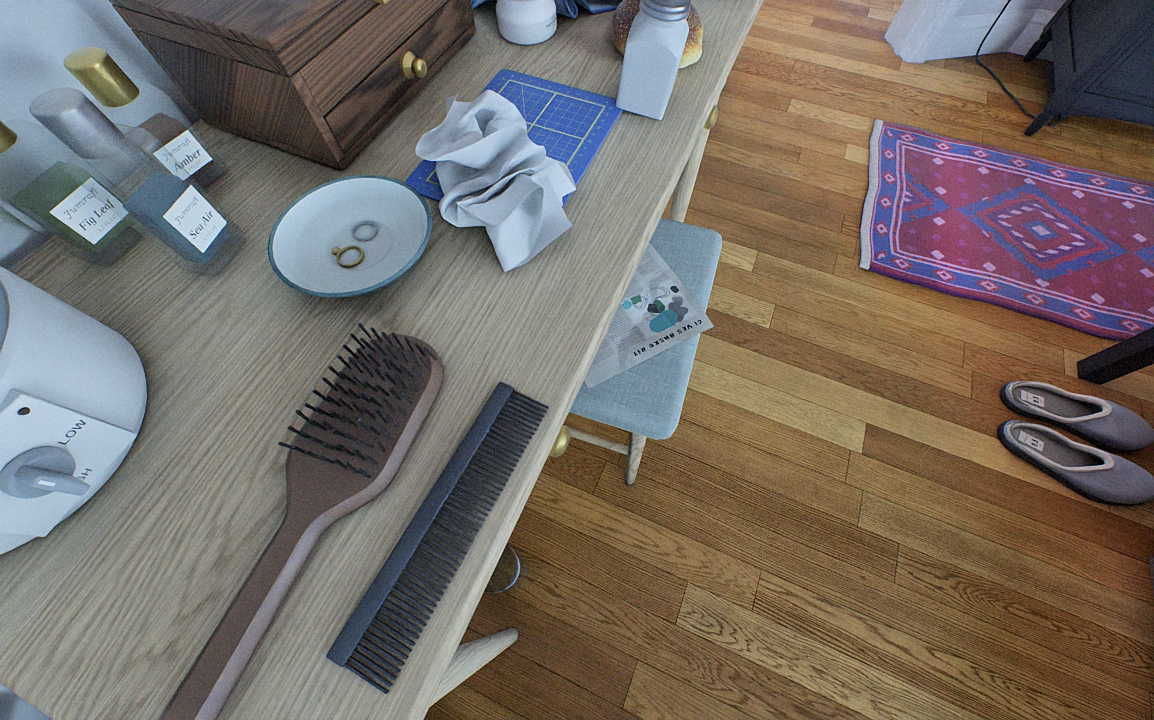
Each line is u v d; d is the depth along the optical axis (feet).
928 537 3.153
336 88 1.141
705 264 2.367
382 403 0.909
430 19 1.350
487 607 2.950
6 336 0.705
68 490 0.735
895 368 3.744
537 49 1.537
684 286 2.299
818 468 3.368
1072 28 4.916
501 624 2.907
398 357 0.956
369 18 1.157
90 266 1.115
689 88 1.443
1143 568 3.068
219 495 0.869
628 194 1.232
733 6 1.664
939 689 2.760
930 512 3.228
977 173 4.758
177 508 0.858
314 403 0.954
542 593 2.988
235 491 0.872
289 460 0.860
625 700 2.730
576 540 3.136
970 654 2.842
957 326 3.930
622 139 1.333
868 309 4.006
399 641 0.758
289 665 0.746
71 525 0.843
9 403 0.683
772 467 3.370
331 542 0.831
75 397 0.783
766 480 3.326
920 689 2.760
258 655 0.752
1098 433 3.363
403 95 1.361
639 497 3.268
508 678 2.778
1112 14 4.369
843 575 3.043
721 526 3.181
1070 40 4.842
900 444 3.453
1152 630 2.904
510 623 2.910
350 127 1.223
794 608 2.953
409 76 1.333
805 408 3.582
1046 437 3.418
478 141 1.093
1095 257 4.256
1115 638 2.884
